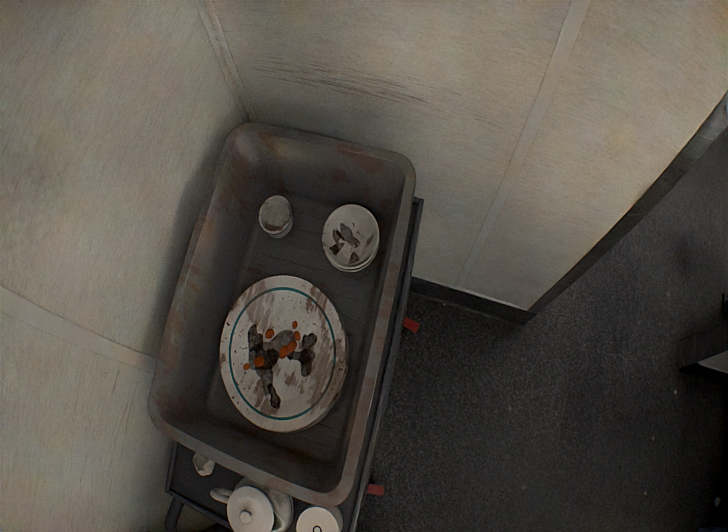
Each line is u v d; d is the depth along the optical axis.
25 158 0.338
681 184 1.773
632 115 0.539
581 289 1.656
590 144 0.649
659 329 1.566
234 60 0.770
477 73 0.624
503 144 0.757
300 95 0.826
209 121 0.780
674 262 1.651
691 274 1.623
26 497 0.362
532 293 1.346
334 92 0.789
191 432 0.627
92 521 0.535
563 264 1.087
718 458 1.316
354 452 0.594
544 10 0.463
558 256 1.058
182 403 0.704
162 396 0.645
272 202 0.868
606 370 1.545
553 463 1.459
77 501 0.494
